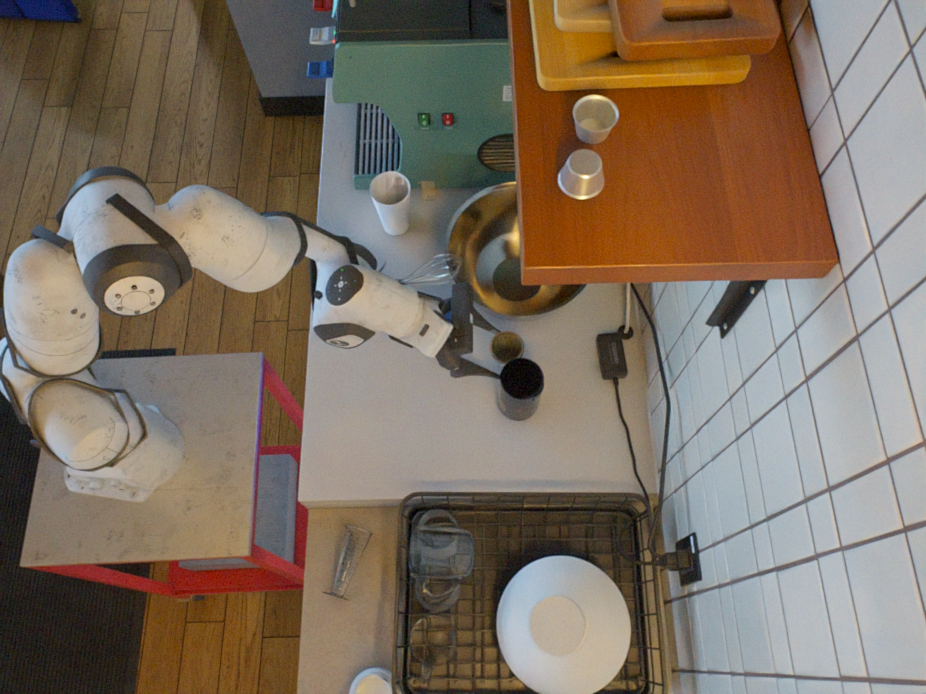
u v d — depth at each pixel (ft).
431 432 4.665
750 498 3.041
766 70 2.549
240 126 9.409
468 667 4.219
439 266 5.122
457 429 4.672
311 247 3.929
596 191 2.352
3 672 6.959
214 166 9.176
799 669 2.616
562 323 4.948
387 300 3.867
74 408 3.545
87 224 3.014
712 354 3.474
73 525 4.582
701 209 2.336
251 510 4.614
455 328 4.147
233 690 6.901
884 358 2.035
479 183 5.296
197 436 4.795
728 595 3.331
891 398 2.005
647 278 2.336
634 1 2.422
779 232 2.301
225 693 6.892
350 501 4.556
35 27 10.089
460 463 4.587
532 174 2.392
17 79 9.735
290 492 6.640
